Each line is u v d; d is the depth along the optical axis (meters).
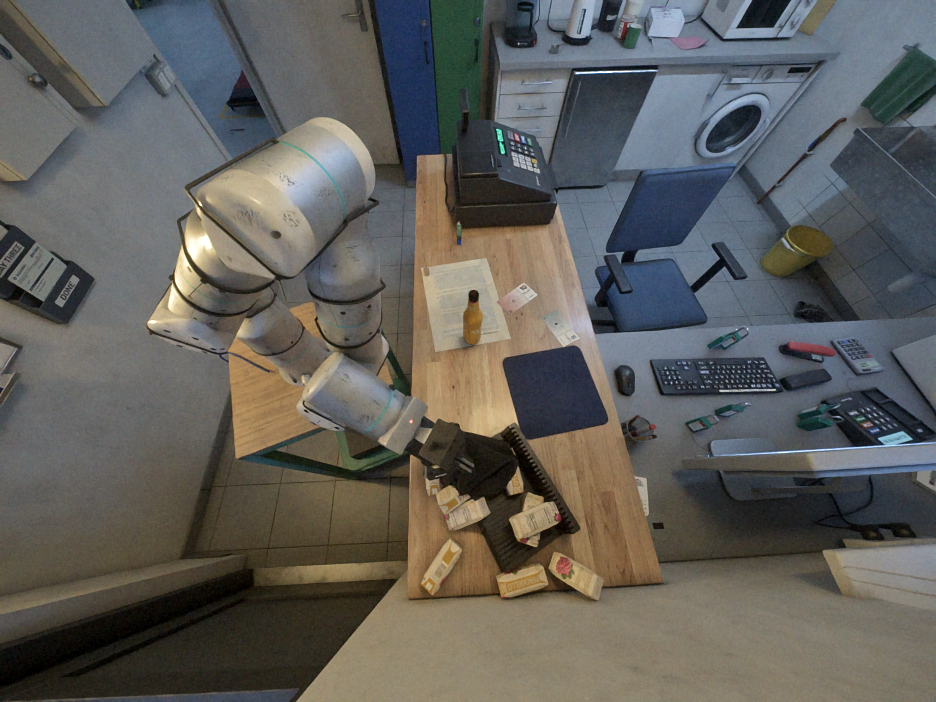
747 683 0.320
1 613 0.705
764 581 0.649
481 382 0.885
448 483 0.695
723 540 0.888
